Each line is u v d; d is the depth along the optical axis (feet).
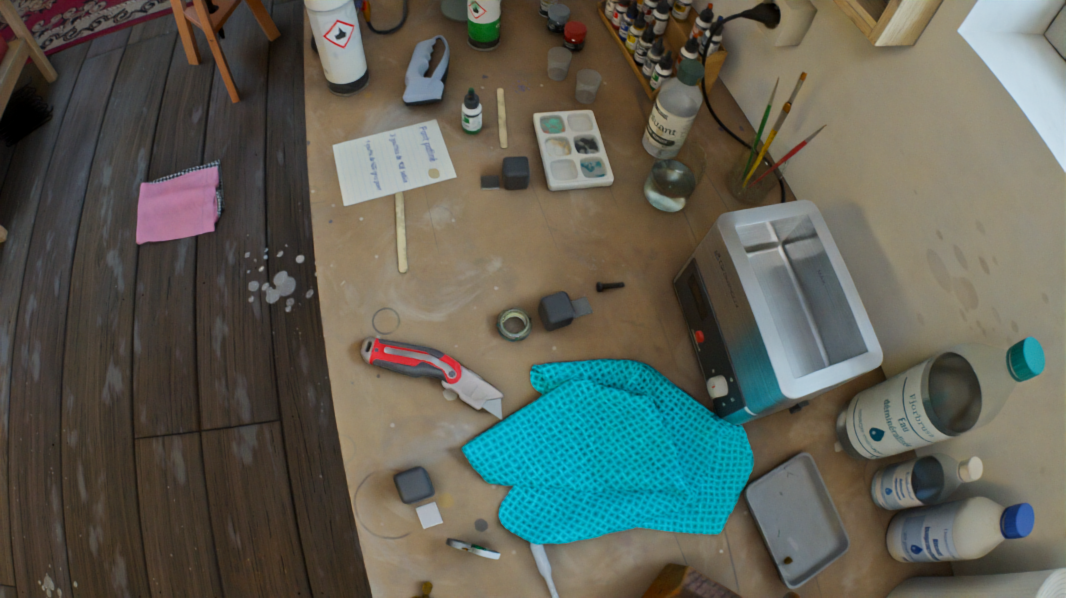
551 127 2.385
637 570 1.448
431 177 2.233
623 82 2.581
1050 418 0.992
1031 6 1.167
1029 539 0.987
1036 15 1.219
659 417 1.594
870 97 1.676
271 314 4.600
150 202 5.036
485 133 2.371
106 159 5.487
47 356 4.146
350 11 2.119
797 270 1.703
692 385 1.791
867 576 1.365
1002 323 1.210
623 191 2.228
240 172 5.419
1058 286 0.986
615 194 2.218
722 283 1.589
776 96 2.239
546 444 1.650
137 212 5.103
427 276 1.994
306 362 4.371
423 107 2.445
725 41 2.521
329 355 1.814
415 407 1.731
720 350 1.626
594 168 2.270
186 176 5.269
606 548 1.491
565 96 2.511
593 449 1.631
